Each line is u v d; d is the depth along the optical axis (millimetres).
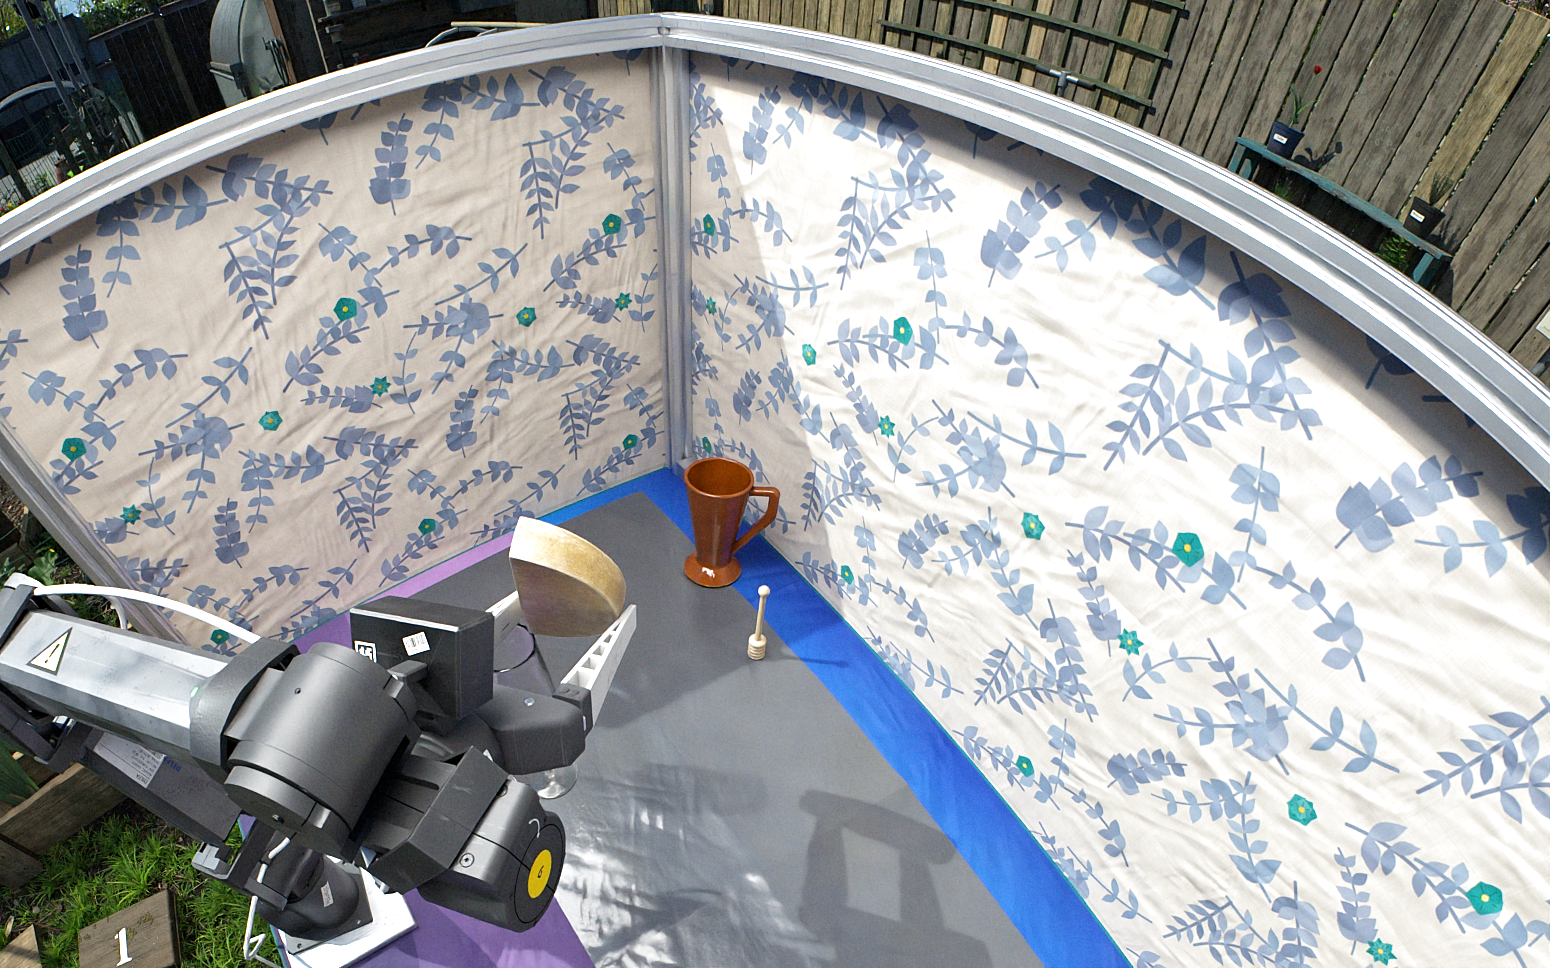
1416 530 244
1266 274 238
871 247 453
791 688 782
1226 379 296
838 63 330
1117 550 439
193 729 245
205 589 697
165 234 385
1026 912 675
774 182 482
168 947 1357
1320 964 428
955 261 401
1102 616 485
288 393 576
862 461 632
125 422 495
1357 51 1009
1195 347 300
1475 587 228
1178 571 402
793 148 439
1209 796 471
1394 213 1295
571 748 386
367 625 304
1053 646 550
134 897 1465
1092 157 253
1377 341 197
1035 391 420
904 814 718
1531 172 833
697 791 730
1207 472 342
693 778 736
